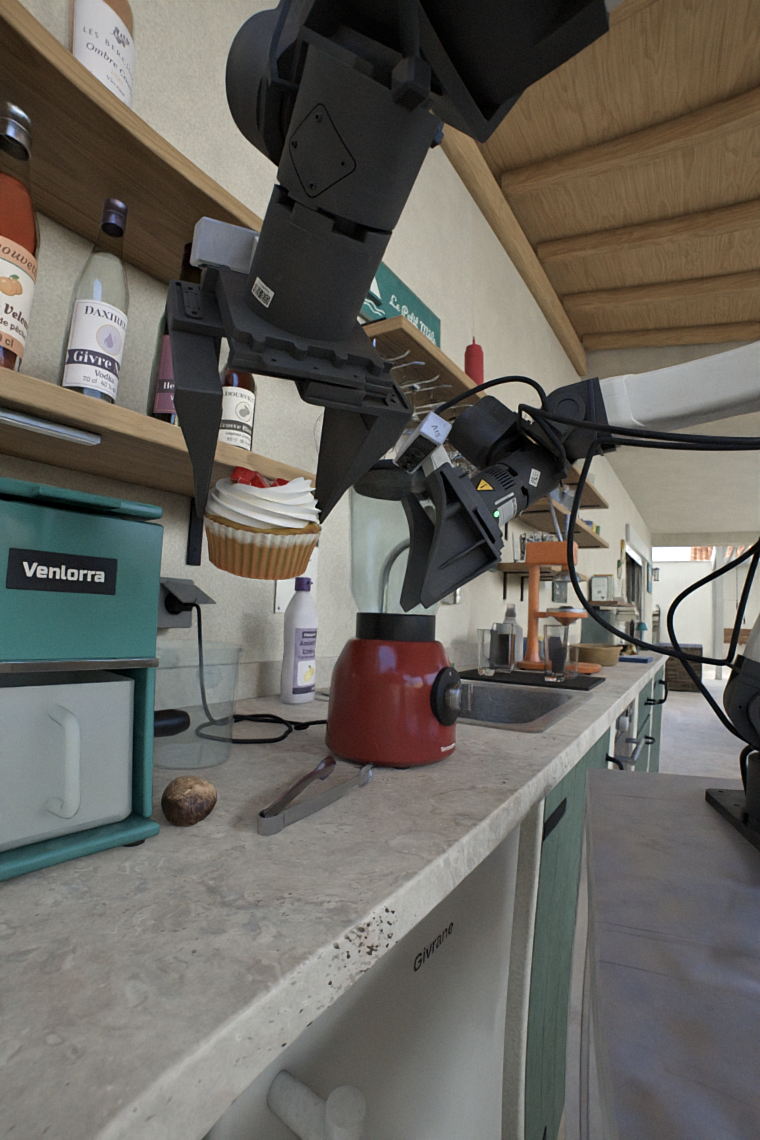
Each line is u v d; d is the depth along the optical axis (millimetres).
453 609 1827
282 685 978
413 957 408
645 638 7722
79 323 587
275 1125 270
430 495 519
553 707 1218
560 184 2138
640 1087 182
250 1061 210
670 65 1665
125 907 279
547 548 1764
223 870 335
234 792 490
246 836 393
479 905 531
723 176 2046
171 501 887
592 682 1366
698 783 543
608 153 1969
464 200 2003
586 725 856
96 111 528
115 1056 184
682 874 341
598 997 227
